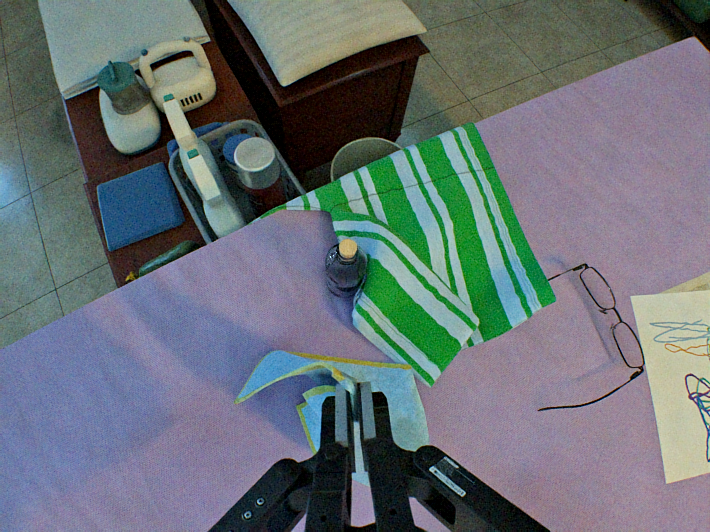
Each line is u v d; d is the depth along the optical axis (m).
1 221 1.326
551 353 0.425
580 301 0.446
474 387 0.408
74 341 0.396
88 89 0.978
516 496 0.375
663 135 0.541
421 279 0.419
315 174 1.460
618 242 0.475
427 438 0.378
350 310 0.427
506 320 0.410
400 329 0.410
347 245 0.342
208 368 0.398
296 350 0.410
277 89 1.010
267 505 0.136
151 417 0.379
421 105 1.596
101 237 0.793
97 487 0.353
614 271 0.462
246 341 0.410
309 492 0.150
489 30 1.777
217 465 0.369
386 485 0.140
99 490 0.352
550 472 0.384
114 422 0.374
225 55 1.467
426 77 1.648
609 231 0.479
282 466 0.150
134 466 0.362
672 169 0.521
